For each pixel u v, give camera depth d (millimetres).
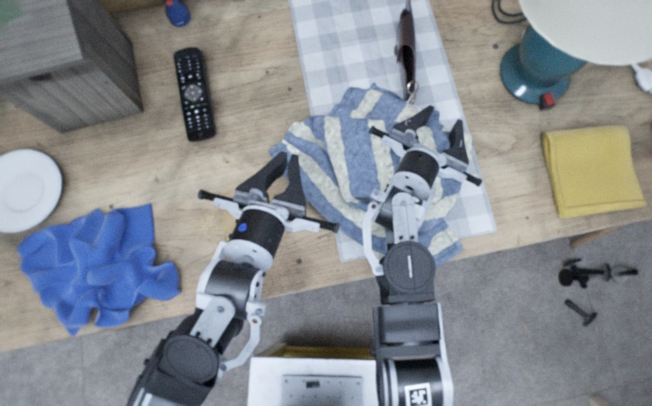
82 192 728
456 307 1547
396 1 810
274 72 778
